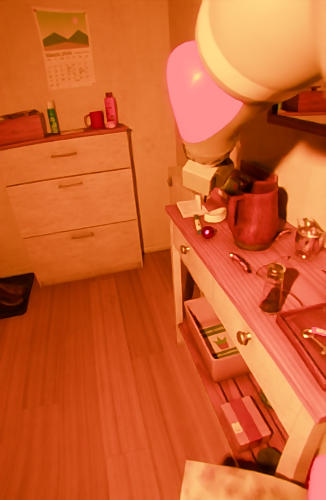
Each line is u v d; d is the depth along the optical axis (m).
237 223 0.824
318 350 0.519
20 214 1.866
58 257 2.077
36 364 1.574
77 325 1.814
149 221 2.372
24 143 1.658
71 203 1.905
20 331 1.807
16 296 2.093
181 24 1.519
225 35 0.218
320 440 0.508
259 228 0.795
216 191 1.145
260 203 0.768
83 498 1.002
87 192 1.892
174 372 1.463
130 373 1.480
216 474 0.521
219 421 1.067
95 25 1.633
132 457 1.117
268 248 0.854
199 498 0.492
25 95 1.740
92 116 1.784
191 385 1.391
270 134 0.991
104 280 2.207
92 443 1.178
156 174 2.191
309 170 0.838
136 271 2.275
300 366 0.502
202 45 0.259
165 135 2.065
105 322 1.815
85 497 1.004
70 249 2.066
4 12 1.540
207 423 1.219
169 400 1.333
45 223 1.933
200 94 0.381
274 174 0.972
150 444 1.161
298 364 0.506
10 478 1.081
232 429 0.960
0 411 1.324
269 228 0.798
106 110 1.828
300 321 0.588
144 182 2.201
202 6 0.249
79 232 2.017
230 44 0.220
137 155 2.091
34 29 1.583
